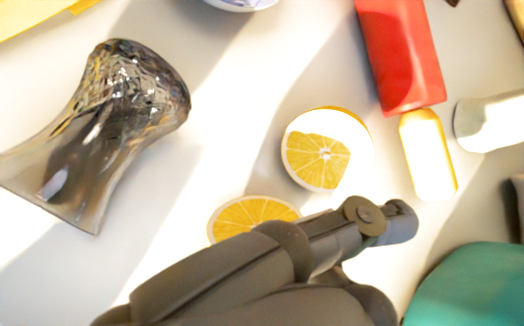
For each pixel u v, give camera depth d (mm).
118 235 211
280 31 277
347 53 302
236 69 257
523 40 403
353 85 301
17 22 194
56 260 197
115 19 226
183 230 227
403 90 272
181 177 230
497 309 233
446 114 345
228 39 257
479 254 288
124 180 216
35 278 192
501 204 361
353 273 277
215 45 252
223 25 257
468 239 336
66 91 209
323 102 286
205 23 251
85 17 218
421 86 268
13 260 189
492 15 392
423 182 282
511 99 307
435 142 276
